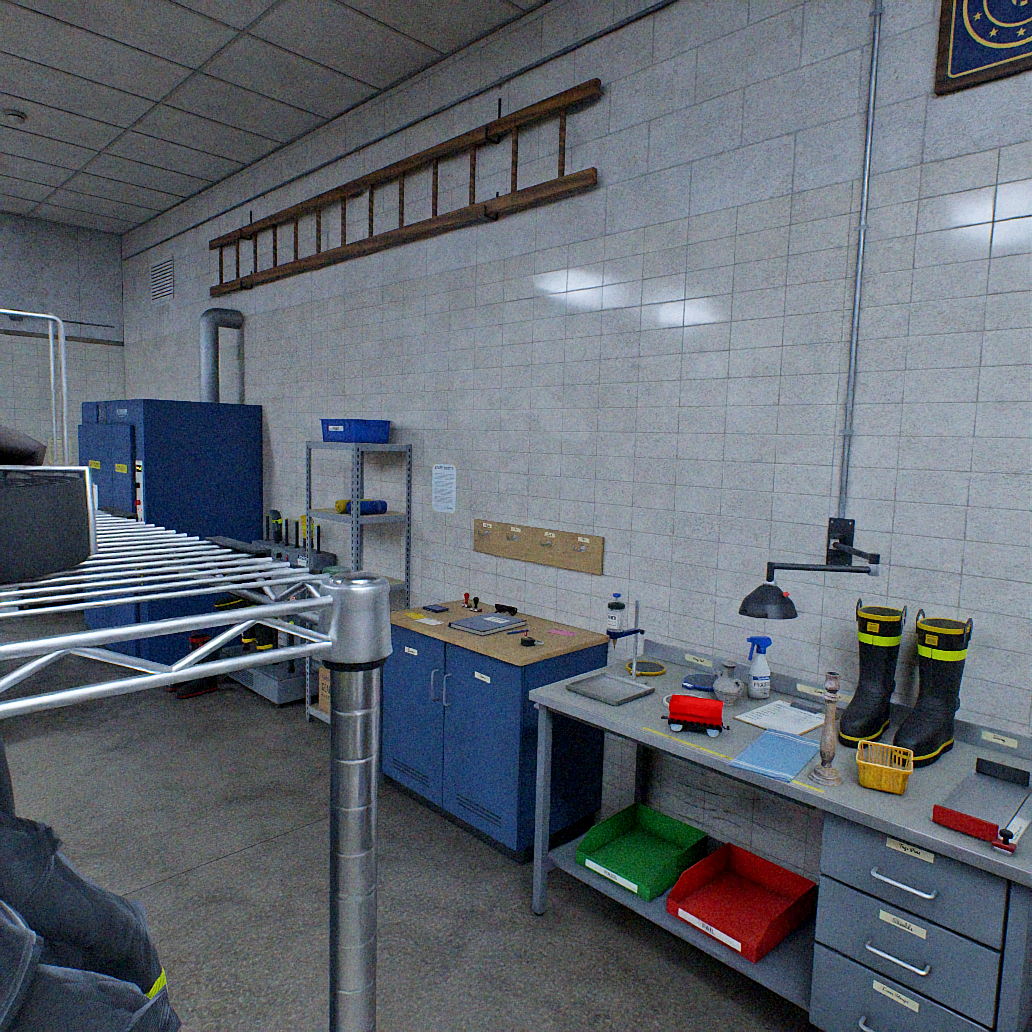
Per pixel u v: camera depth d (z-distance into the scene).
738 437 2.923
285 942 2.664
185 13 3.698
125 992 0.494
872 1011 1.955
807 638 2.765
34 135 5.294
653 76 3.118
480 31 3.787
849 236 2.584
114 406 5.642
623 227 3.267
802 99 2.676
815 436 2.704
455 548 4.210
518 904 2.919
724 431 2.967
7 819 0.715
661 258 3.134
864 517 2.595
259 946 2.639
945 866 1.810
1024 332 2.234
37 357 7.533
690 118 3.004
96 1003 0.470
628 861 2.863
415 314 4.363
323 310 5.096
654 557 3.238
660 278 3.143
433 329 4.250
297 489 5.487
